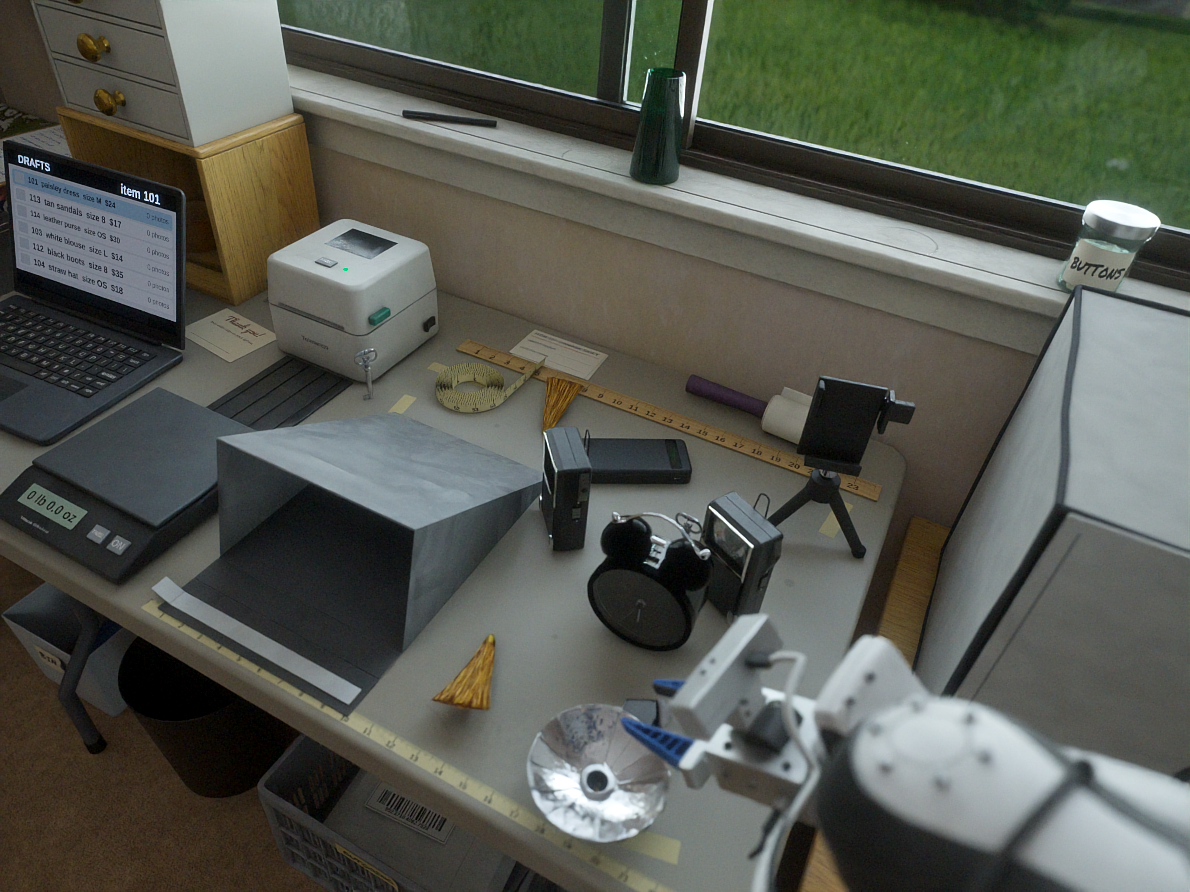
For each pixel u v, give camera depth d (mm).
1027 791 291
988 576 717
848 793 319
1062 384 721
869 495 1011
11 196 1154
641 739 590
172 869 1313
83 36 1053
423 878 1246
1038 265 956
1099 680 619
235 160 1158
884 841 299
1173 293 923
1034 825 279
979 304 948
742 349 1146
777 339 1112
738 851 665
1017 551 641
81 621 1327
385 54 1273
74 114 1182
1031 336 940
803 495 921
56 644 1562
